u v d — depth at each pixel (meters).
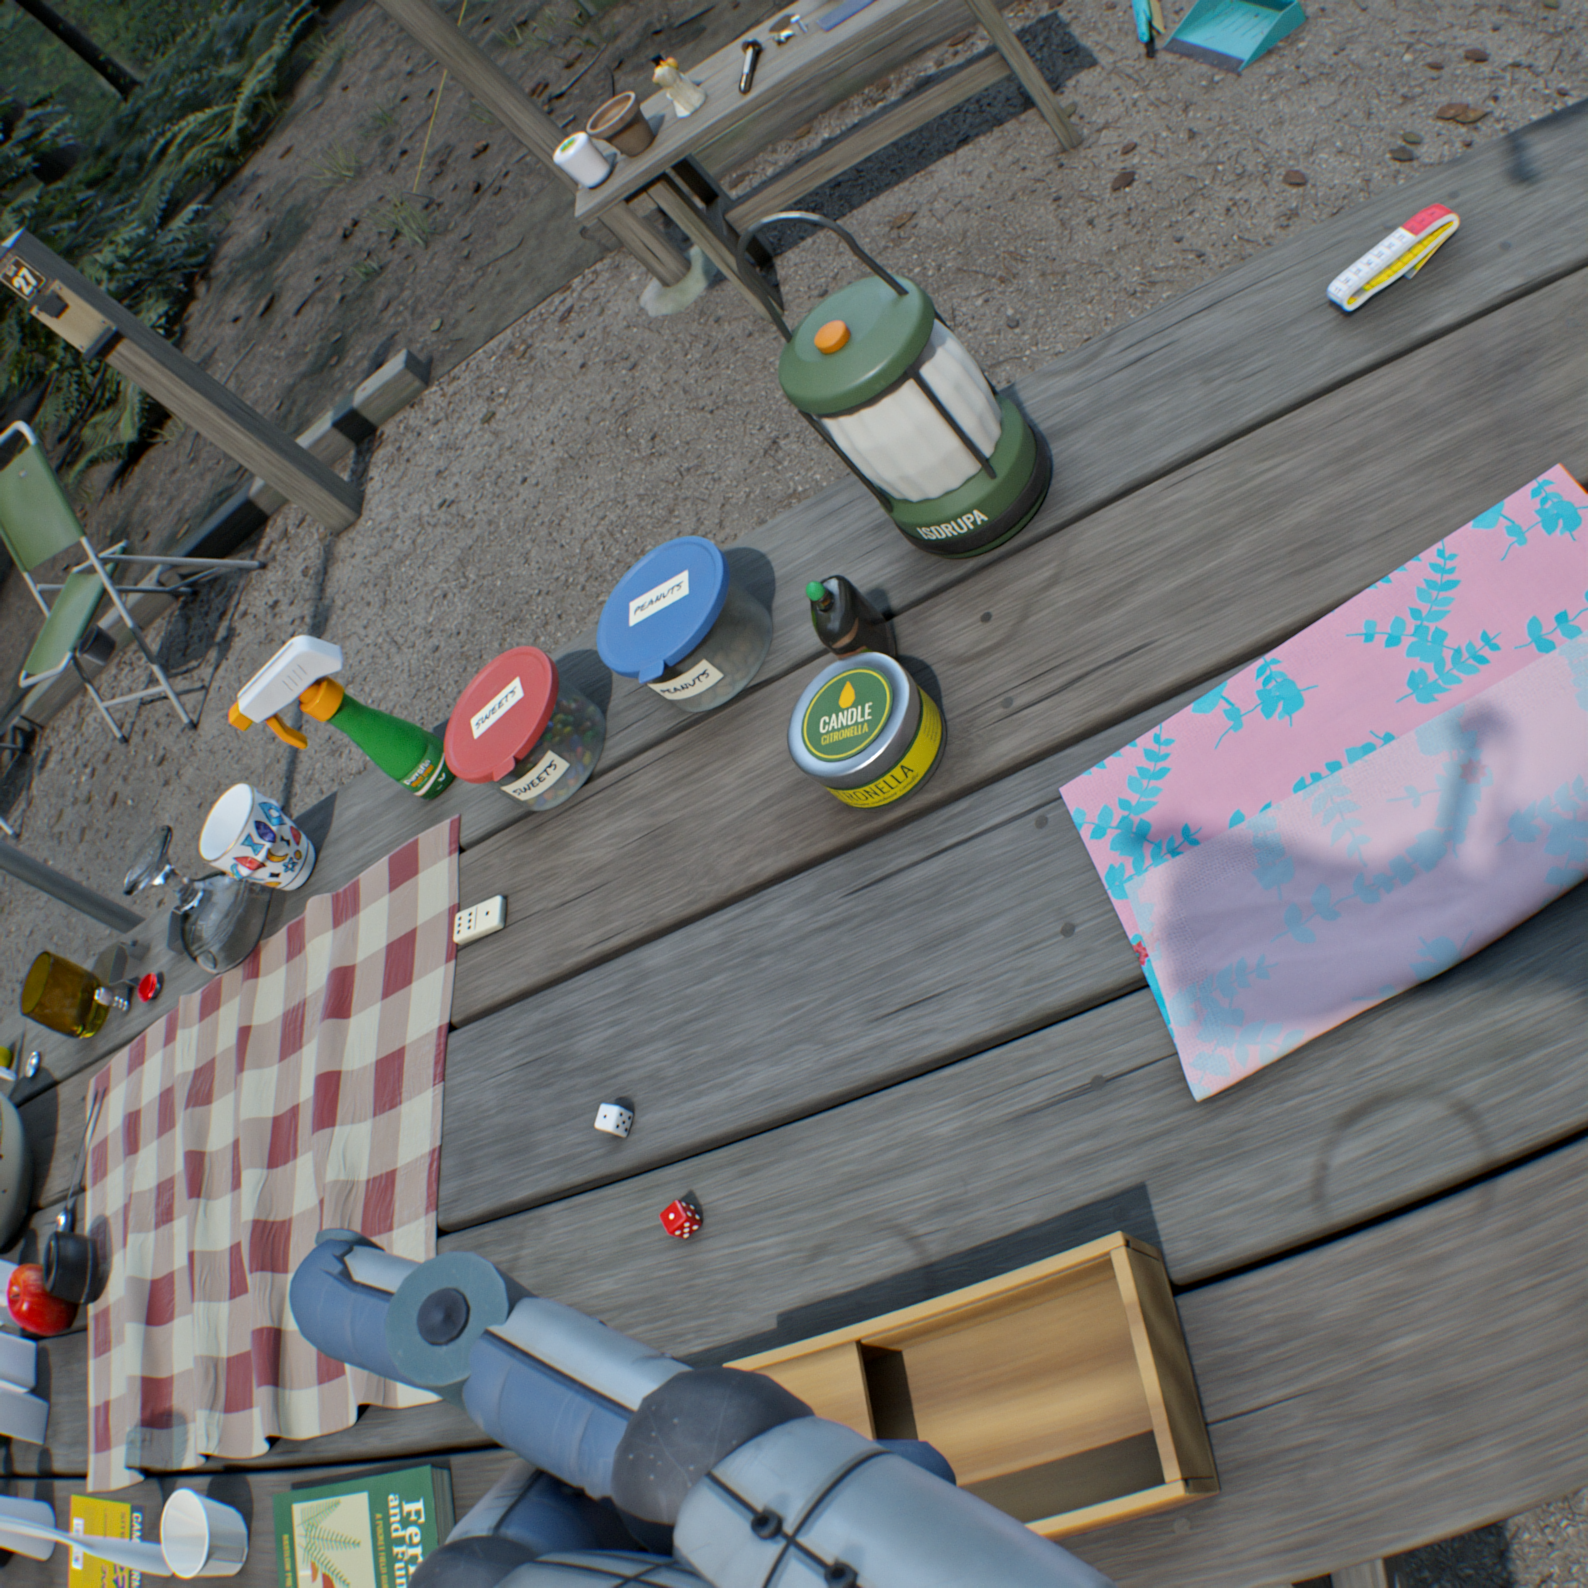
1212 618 0.700
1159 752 0.680
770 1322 0.653
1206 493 0.741
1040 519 0.810
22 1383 1.043
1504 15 1.775
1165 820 0.659
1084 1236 0.580
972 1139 0.640
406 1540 0.692
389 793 1.106
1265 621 0.678
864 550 0.892
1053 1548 0.099
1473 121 1.716
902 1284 0.622
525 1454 0.124
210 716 3.311
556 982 0.883
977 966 0.687
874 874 0.757
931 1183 0.641
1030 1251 0.592
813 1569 0.094
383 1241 0.851
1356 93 1.901
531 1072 0.844
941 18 2.730
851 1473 0.105
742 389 2.494
